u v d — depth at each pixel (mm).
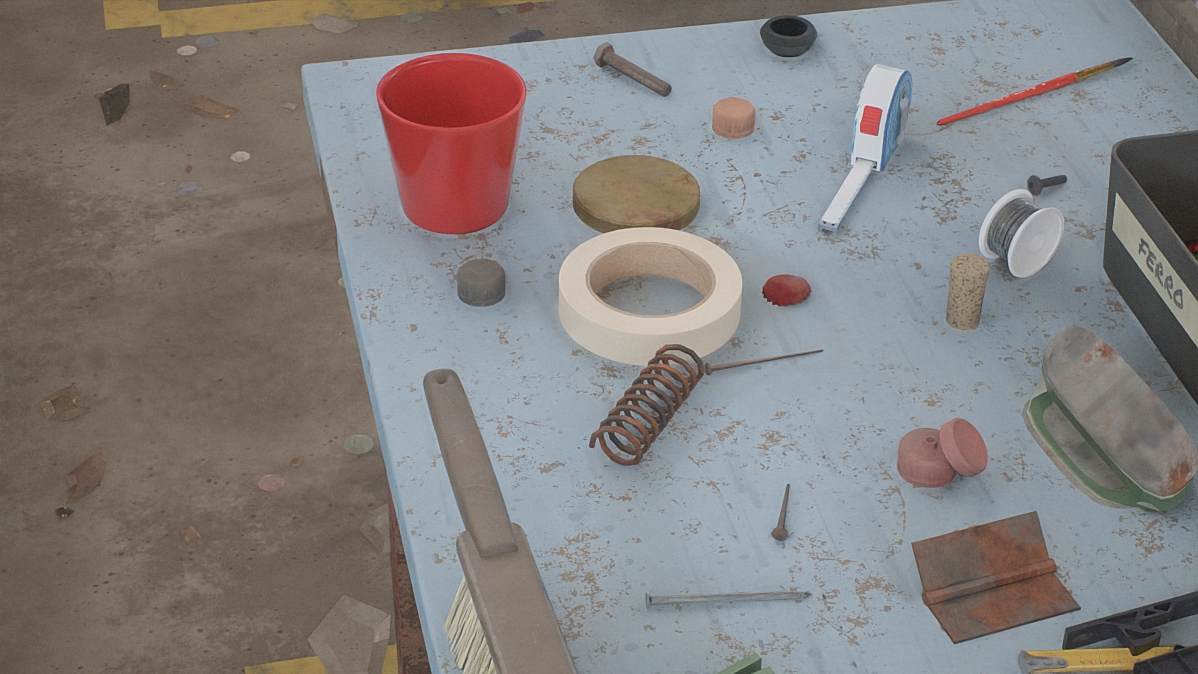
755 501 1229
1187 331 1291
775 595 1163
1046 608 1161
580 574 1179
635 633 1144
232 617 2250
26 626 2234
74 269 2735
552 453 1259
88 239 2788
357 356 2603
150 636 2226
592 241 1388
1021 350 1344
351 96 1572
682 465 1252
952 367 1330
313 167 2931
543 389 1306
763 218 1455
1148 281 1336
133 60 3149
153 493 2401
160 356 2596
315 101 1565
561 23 3256
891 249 1429
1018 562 1179
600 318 1322
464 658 1116
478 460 1144
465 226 1428
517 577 1086
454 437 1154
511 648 1049
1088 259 1424
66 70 3123
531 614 1067
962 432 1234
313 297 2696
